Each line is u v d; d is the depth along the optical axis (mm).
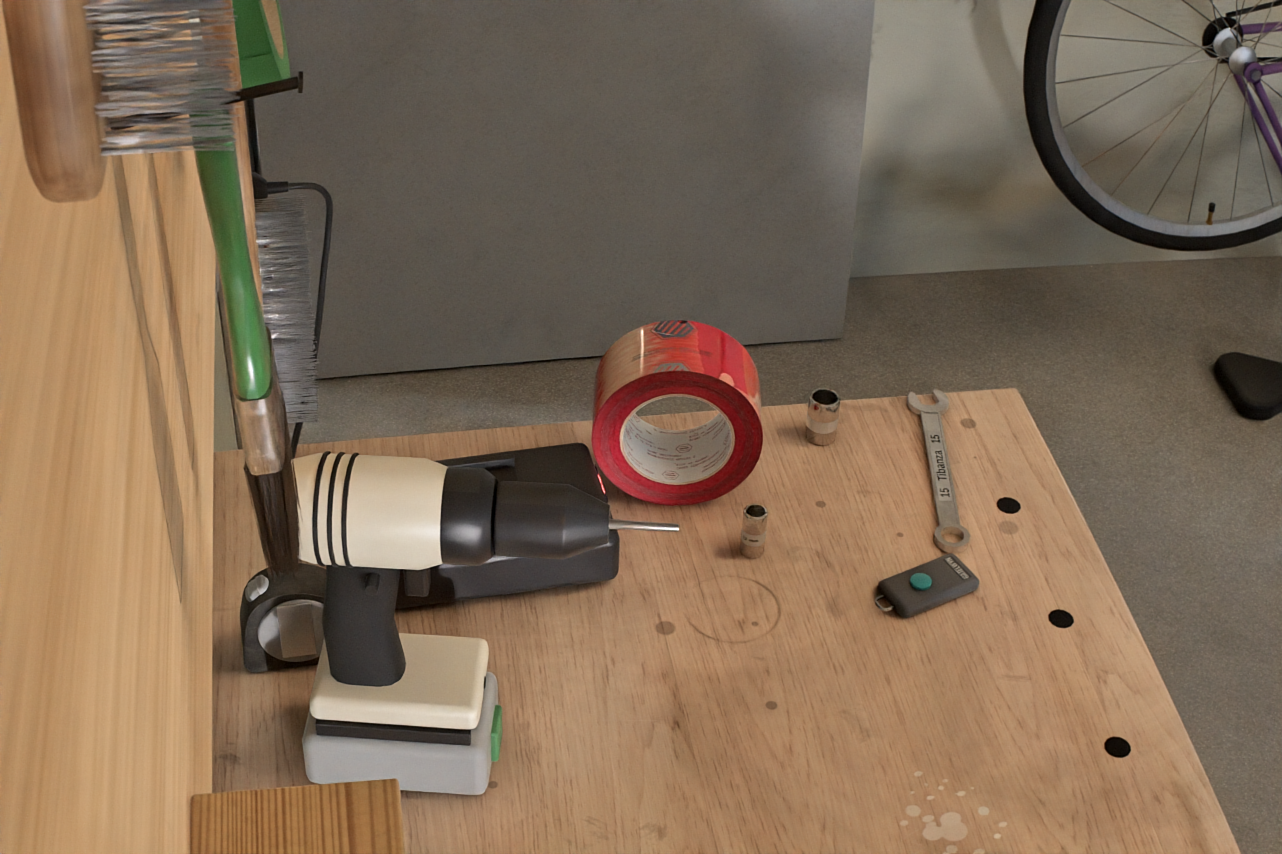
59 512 484
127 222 697
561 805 1117
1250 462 2676
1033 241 3070
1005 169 2972
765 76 2639
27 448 443
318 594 1182
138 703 614
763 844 1082
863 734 1141
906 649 1194
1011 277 3084
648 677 1193
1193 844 1049
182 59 309
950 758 1120
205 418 1004
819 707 1162
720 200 2778
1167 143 2944
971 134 2925
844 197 2783
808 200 2784
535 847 1094
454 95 2639
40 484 457
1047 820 1075
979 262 3096
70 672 479
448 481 1005
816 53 2616
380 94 2632
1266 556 2515
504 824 1109
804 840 1082
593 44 2594
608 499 1328
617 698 1181
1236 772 2217
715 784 1120
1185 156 2962
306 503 1006
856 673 1182
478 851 1094
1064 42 2813
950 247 3073
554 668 1205
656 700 1177
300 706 1194
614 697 1182
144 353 722
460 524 997
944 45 2814
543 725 1168
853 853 1071
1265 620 2418
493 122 2672
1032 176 2983
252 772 1154
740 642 1211
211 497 1001
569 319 2911
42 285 484
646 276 2864
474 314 2895
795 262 2859
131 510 640
